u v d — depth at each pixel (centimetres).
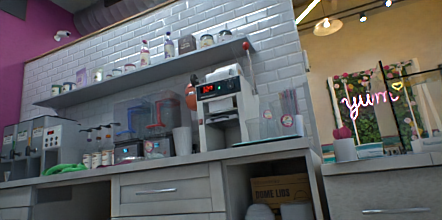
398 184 64.9
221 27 188.2
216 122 127.4
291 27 166.2
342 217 68.5
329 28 340.9
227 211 84.1
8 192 129.8
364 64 423.8
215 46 160.5
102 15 339.6
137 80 199.2
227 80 127.3
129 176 100.7
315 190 74.7
